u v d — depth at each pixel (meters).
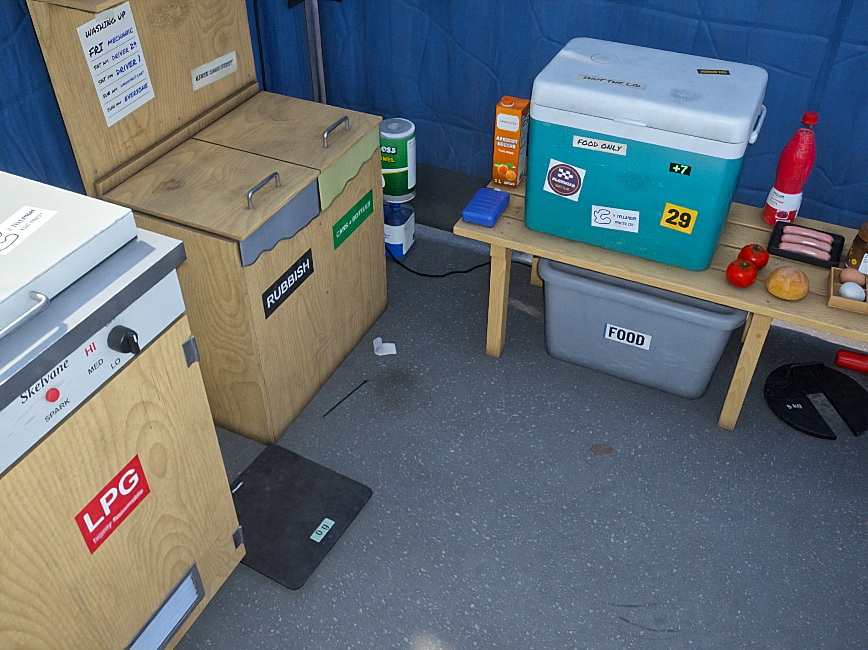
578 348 2.169
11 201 1.150
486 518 1.828
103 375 1.115
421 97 2.436
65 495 1.112
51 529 1.106
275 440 1.990
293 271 1.840
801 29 1.903
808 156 1.895
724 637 1.611
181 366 1.272
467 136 2.441
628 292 1.968
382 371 2.195
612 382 2.167
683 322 1.958
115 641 1.316
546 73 1.799
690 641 1.604
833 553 1.761
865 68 1.884
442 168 2.552
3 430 0.981
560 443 2.000
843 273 1.805
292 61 2.405
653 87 1.744
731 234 1.993
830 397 2.097
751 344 1.861
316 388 2.118
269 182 1.751
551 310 2.124
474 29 2.230
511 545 1.773
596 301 2.034
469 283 2.499
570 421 2.057
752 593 1.686
